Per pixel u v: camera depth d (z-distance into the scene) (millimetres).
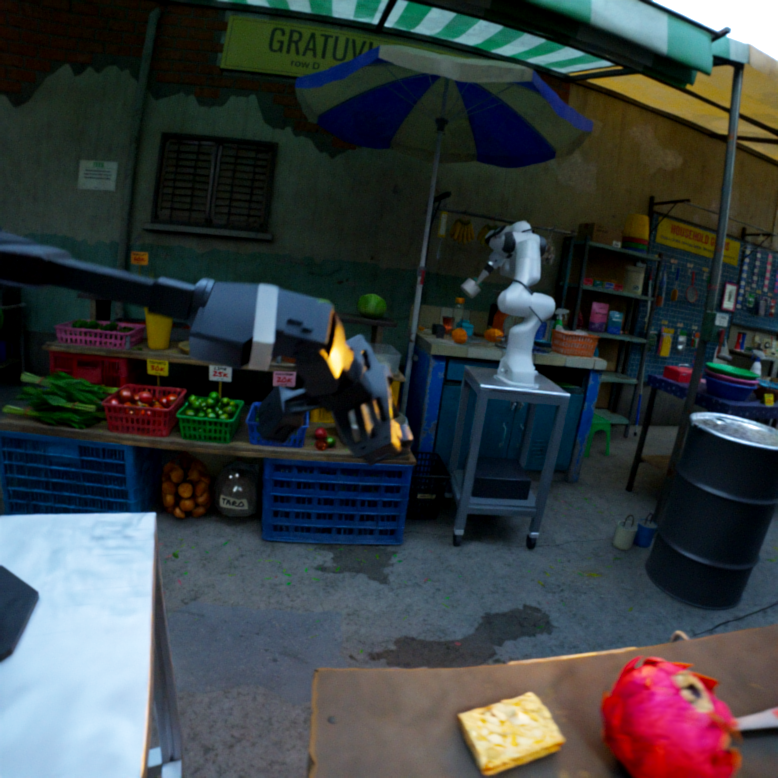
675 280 4043
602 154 3685
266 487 1769
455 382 2532
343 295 3463
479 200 3541
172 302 355
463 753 320
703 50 1474
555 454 1931
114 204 2948
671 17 1437
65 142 2767
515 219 3635
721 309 4247
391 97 2714
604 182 3739
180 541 1684
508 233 2093
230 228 3141
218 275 3230
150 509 1853
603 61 2724
